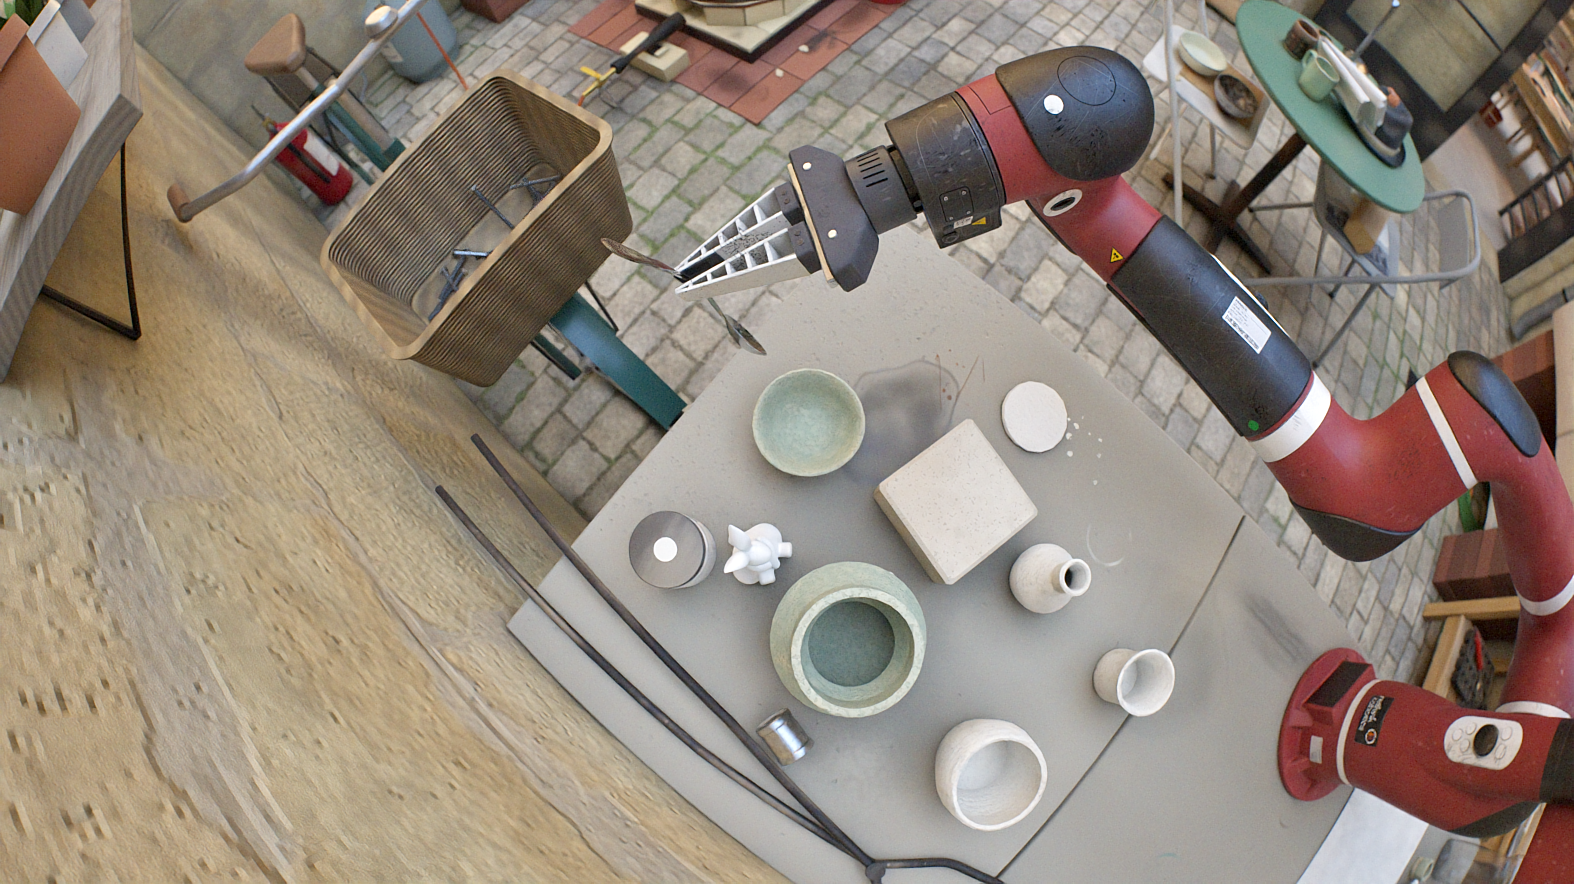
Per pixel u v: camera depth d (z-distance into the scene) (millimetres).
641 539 540
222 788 171
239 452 411
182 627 221
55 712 103
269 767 208
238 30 1296
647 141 1752
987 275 1557
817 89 1746
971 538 525
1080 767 520
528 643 600
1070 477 591
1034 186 327
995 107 303
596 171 651
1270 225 1522
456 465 982
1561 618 157
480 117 717
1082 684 541
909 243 666
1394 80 1297
